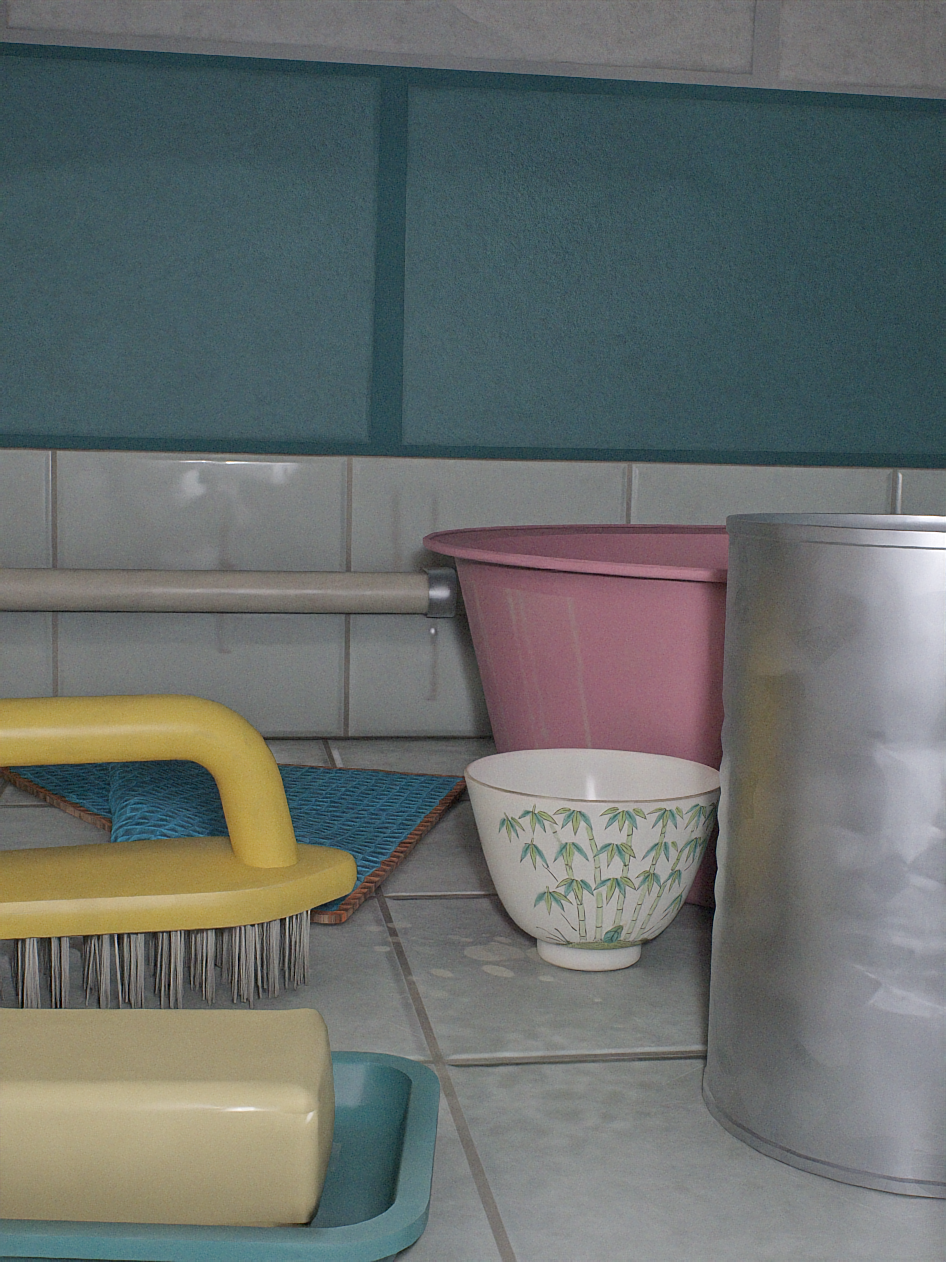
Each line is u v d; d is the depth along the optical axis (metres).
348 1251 0.280
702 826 0.466
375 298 0.838
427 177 0.834
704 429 0.872
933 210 0.878
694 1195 0.335
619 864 0.454
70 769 0.740
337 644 0.843
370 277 0.835
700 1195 0.336
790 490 0.872
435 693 0.854
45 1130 0.298
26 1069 0.307
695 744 0.525
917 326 0.884
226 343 0.828
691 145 0.853
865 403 0.885
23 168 0.803
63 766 0.747
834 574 0.333
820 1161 0.345
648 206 0.853
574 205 0.847
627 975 0.476
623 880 0.456
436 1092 0.346
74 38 0.800
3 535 0.810
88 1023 0.333
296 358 0.834
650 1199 0.333
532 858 0.459
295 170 0.823
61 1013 0.338
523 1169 0.346
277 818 0.450
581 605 0.536
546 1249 0.311
